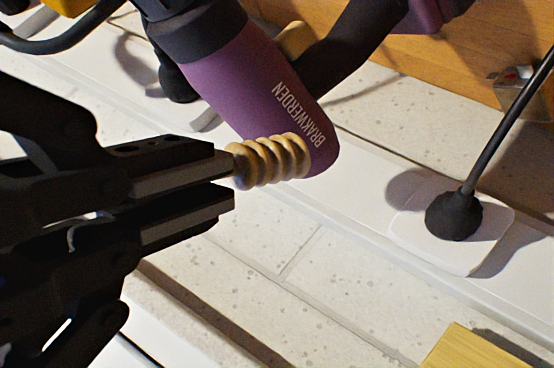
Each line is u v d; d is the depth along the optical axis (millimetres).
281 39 309
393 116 529
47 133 99
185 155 136
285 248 477
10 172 114
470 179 308
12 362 118
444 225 364
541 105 418
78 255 114
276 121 300
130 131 582
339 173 458
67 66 595
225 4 253
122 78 566
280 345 434
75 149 104
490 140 281
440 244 388
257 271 471
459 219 354
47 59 607
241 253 483
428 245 390
